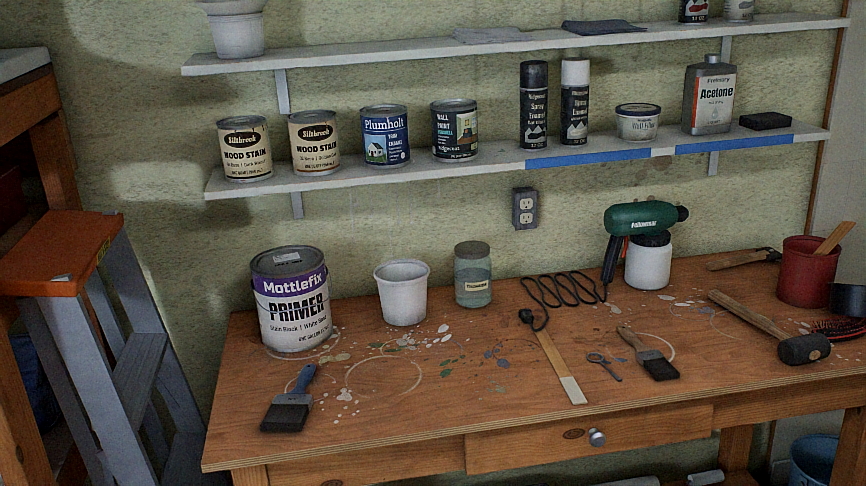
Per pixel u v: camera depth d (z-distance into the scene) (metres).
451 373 1.489
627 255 1.803
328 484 1.379
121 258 1.538
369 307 1.780
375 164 1.575
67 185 1.523
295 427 1.313
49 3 1.475
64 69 1.527
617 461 2.230
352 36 1.606
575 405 1.367
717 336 1.574
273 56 1.450
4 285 1.174
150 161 1.632
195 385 1.870
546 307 1.736
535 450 1.412
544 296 1.790
